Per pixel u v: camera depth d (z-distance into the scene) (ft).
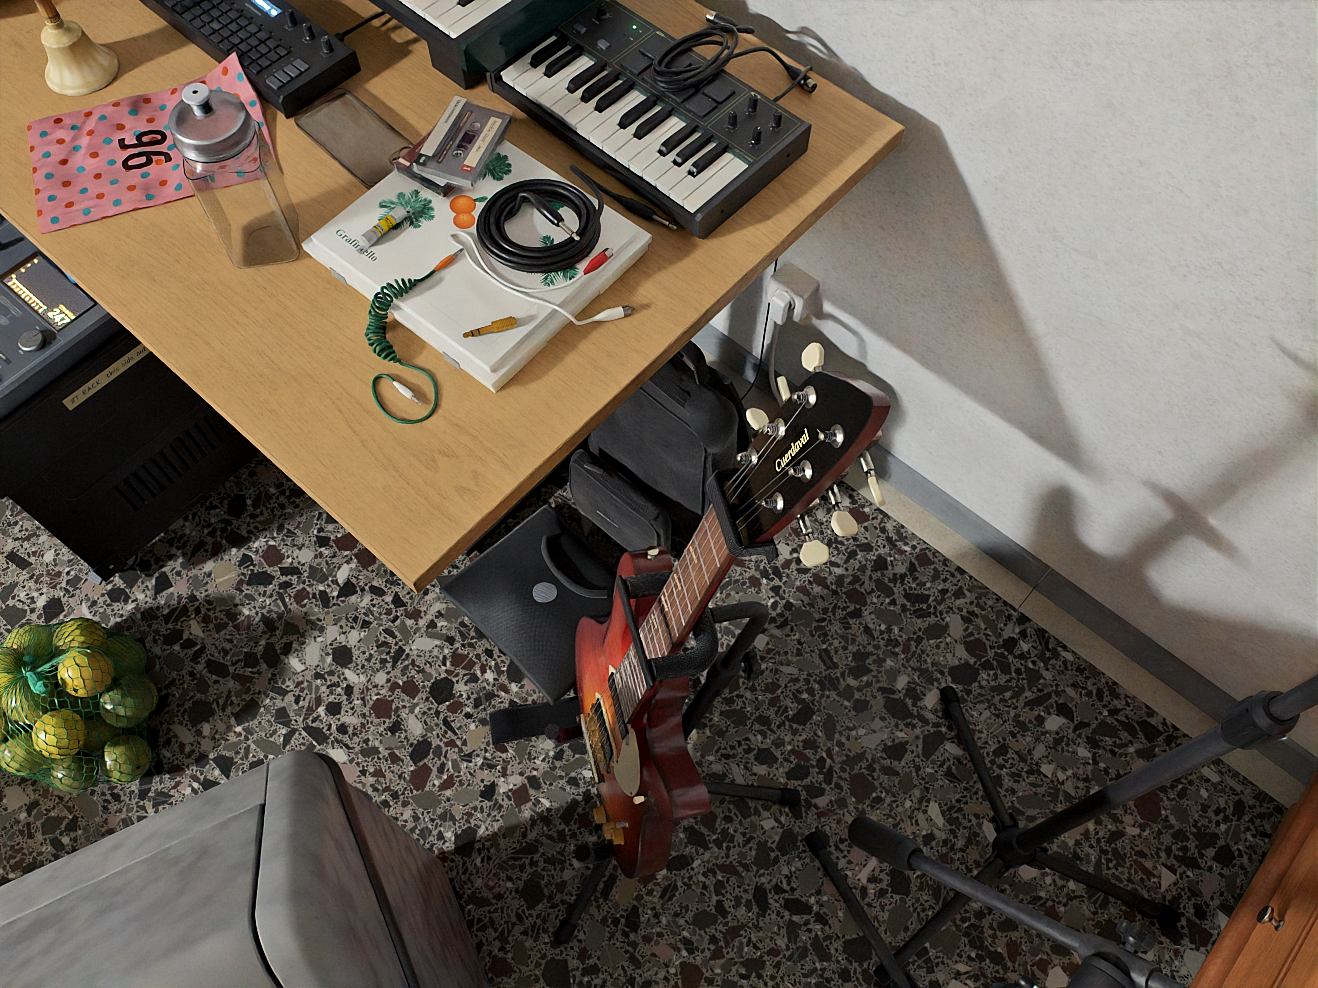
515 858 5.055
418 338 3.457
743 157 3.669
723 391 5.020
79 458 4.778
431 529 3.139
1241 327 3.717
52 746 4.773
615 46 3.916
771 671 5.500
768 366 6.105
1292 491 4.069
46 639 5.165
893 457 5.836
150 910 2.539
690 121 3.727
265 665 5.480
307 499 5.928
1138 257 3.814
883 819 5.161
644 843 4.182
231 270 3.576
